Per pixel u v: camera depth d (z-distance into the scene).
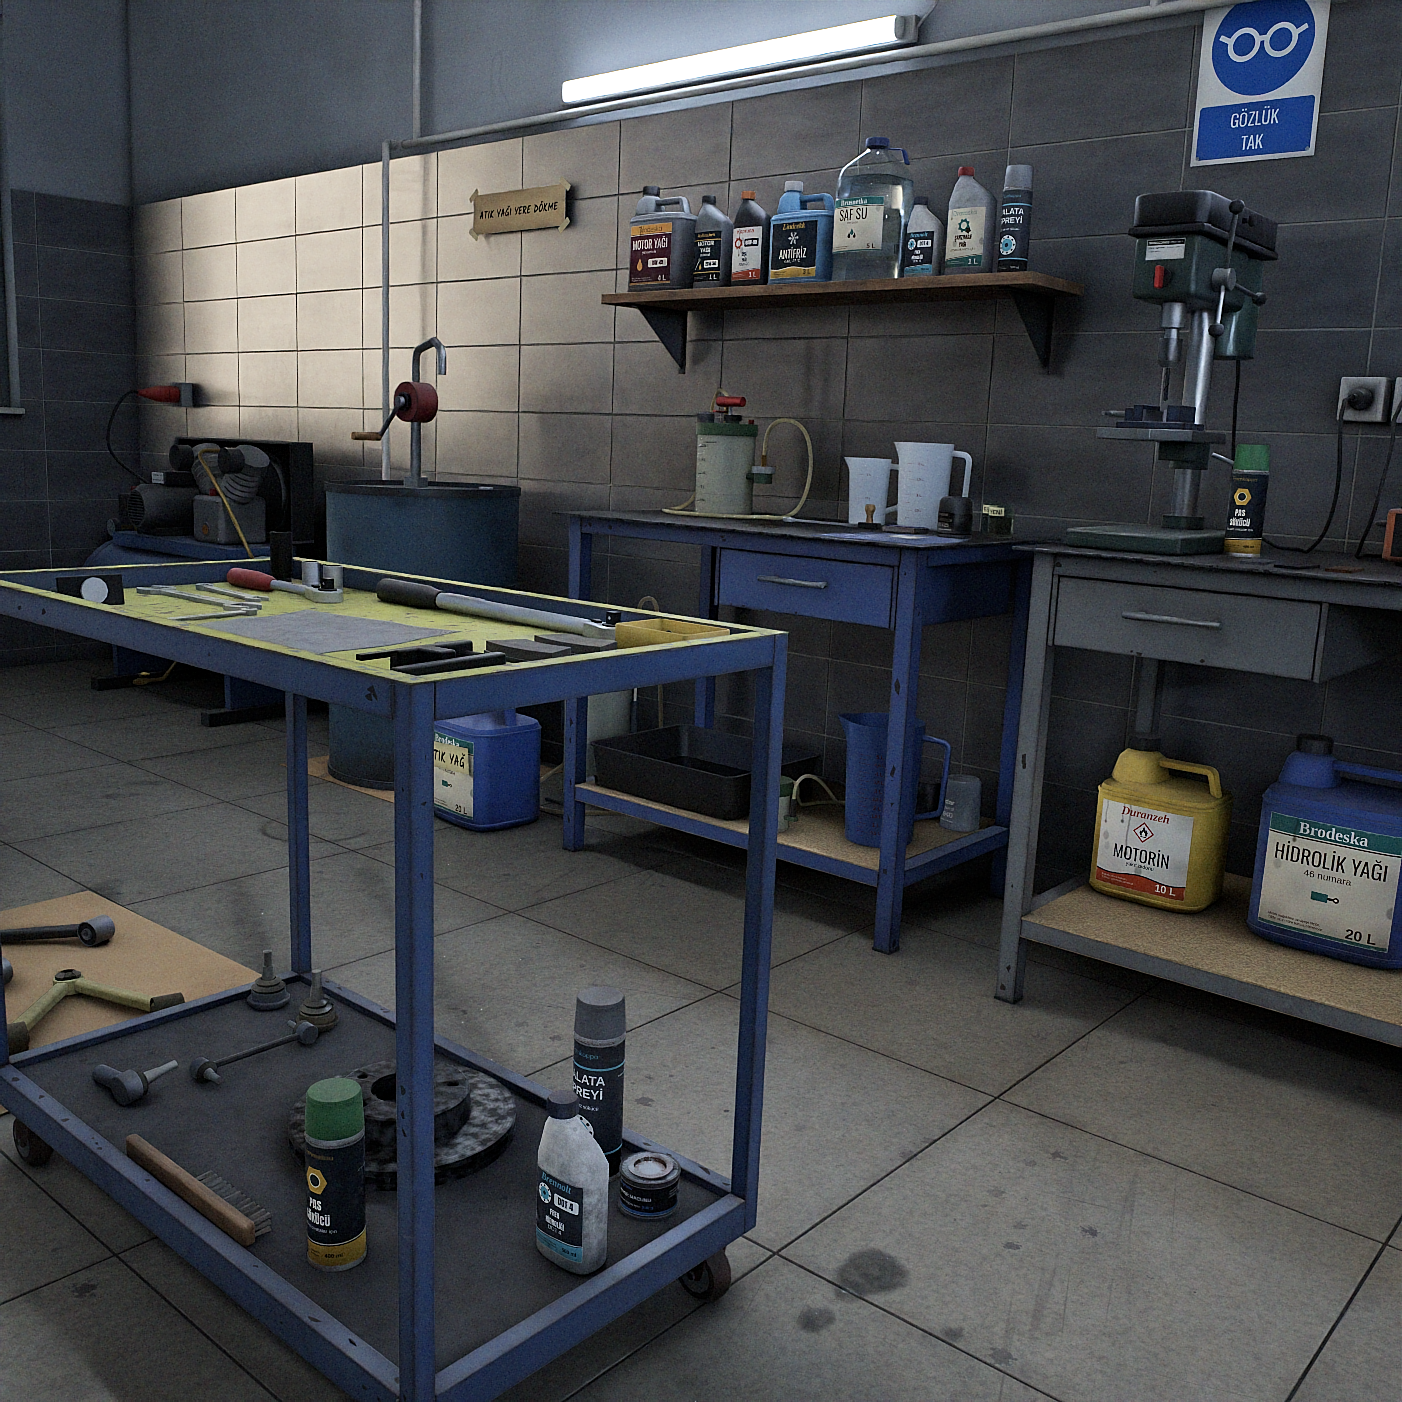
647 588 3.944
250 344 5.171
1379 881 2.302
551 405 4.117
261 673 1.255
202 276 5.343
